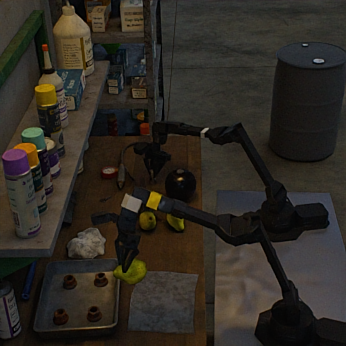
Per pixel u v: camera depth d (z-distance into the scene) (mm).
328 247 2186
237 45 6306
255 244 2210
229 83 5493
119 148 2715
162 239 2143
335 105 4066
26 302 1900
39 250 1526
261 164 2202
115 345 1739
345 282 2031
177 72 5752
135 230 1648
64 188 1755
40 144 1632
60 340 1763
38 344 1755
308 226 2279
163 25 6930
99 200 2365
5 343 1764
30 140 1614
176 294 1904
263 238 1639
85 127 2080
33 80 2505
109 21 3178
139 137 2798
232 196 2479
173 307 1857
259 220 1659
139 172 2534
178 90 5400
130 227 1622
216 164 4292
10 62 2048
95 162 2616
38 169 1579
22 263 1577
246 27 6770
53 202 1695
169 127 2322
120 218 1615
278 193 2240
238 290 2009
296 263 2116
